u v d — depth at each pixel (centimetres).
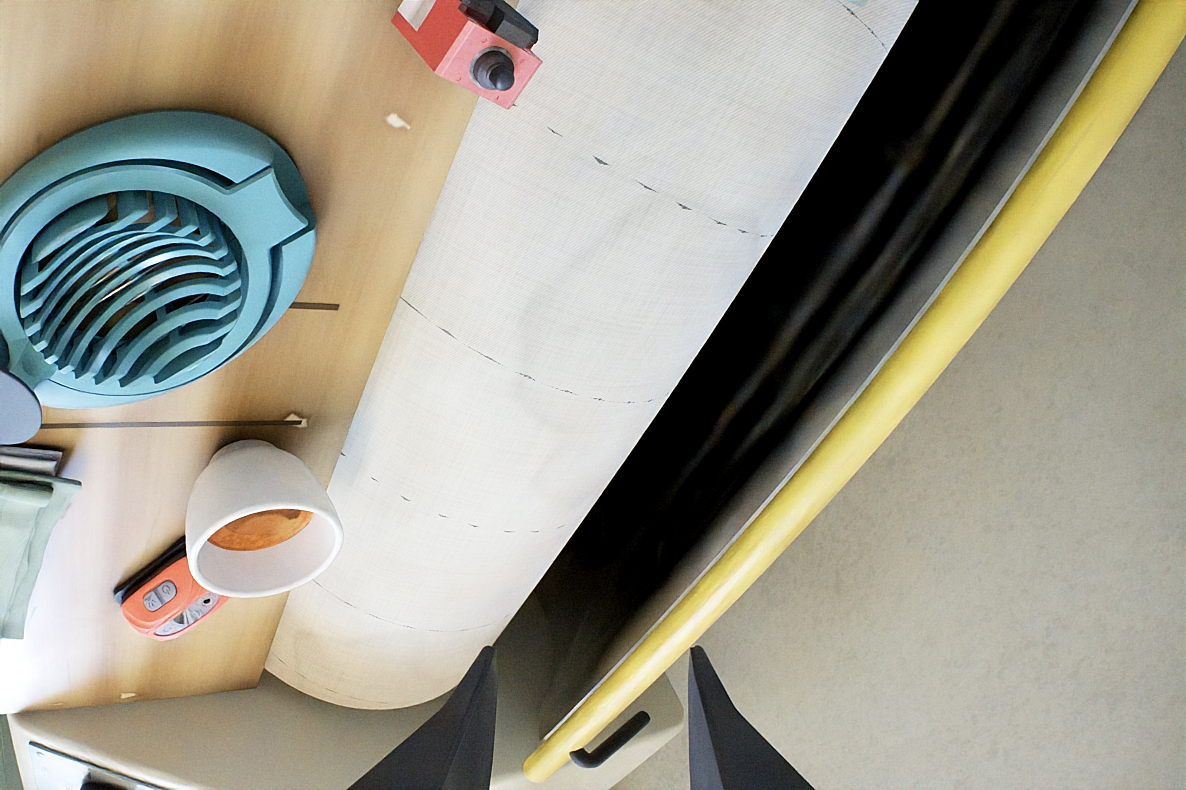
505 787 53.1
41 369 24.2
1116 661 38.0
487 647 19.5
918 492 51.0
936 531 49.8
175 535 36.1
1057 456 42.0
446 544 38.1
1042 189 22.0
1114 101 19.4
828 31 22.5
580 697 49.2
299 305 29.0
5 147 20.5
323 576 41.3
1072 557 41.0
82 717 44.7
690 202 26.4
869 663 54.2
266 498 29.4
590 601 55.3
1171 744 34.2
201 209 23.5
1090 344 39.9
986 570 46.3
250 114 22.9
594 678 48.1
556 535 41.0
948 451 49.0
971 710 46.7
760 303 42.8
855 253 36.4
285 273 25.5
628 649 45.2
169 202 22.1
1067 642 41.0
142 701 46.9
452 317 30.2
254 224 23.7
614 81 23.6
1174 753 34.0
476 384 31.7
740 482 39.2
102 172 20.6
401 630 43.0
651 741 58.6
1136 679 36.7
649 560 48.4
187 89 21.5
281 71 22.2
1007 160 25.5
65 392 25.8
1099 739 38.4
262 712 49.5
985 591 46.3
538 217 27.0
